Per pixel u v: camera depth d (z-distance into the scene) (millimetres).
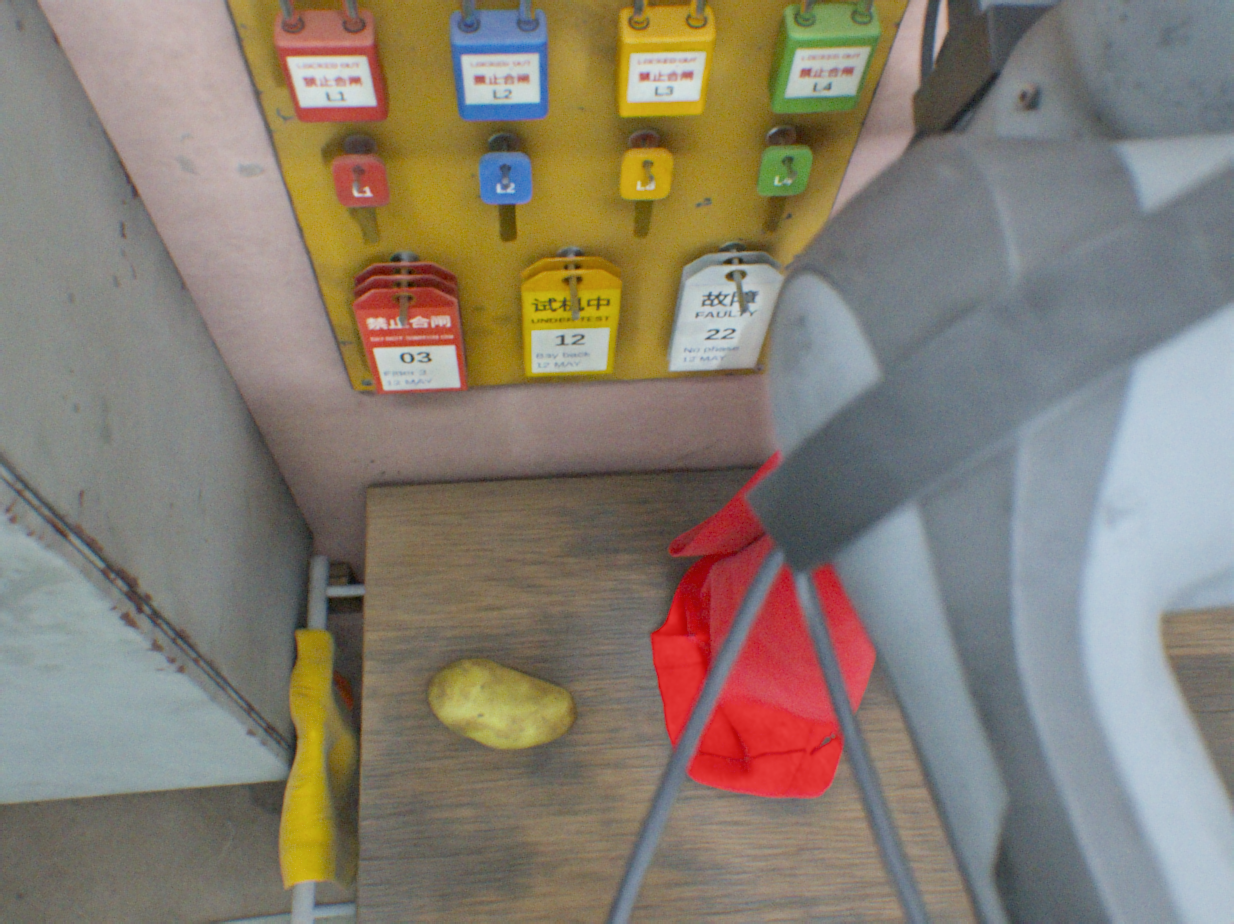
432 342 639
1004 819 195
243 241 611
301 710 859
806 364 215
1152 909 177
